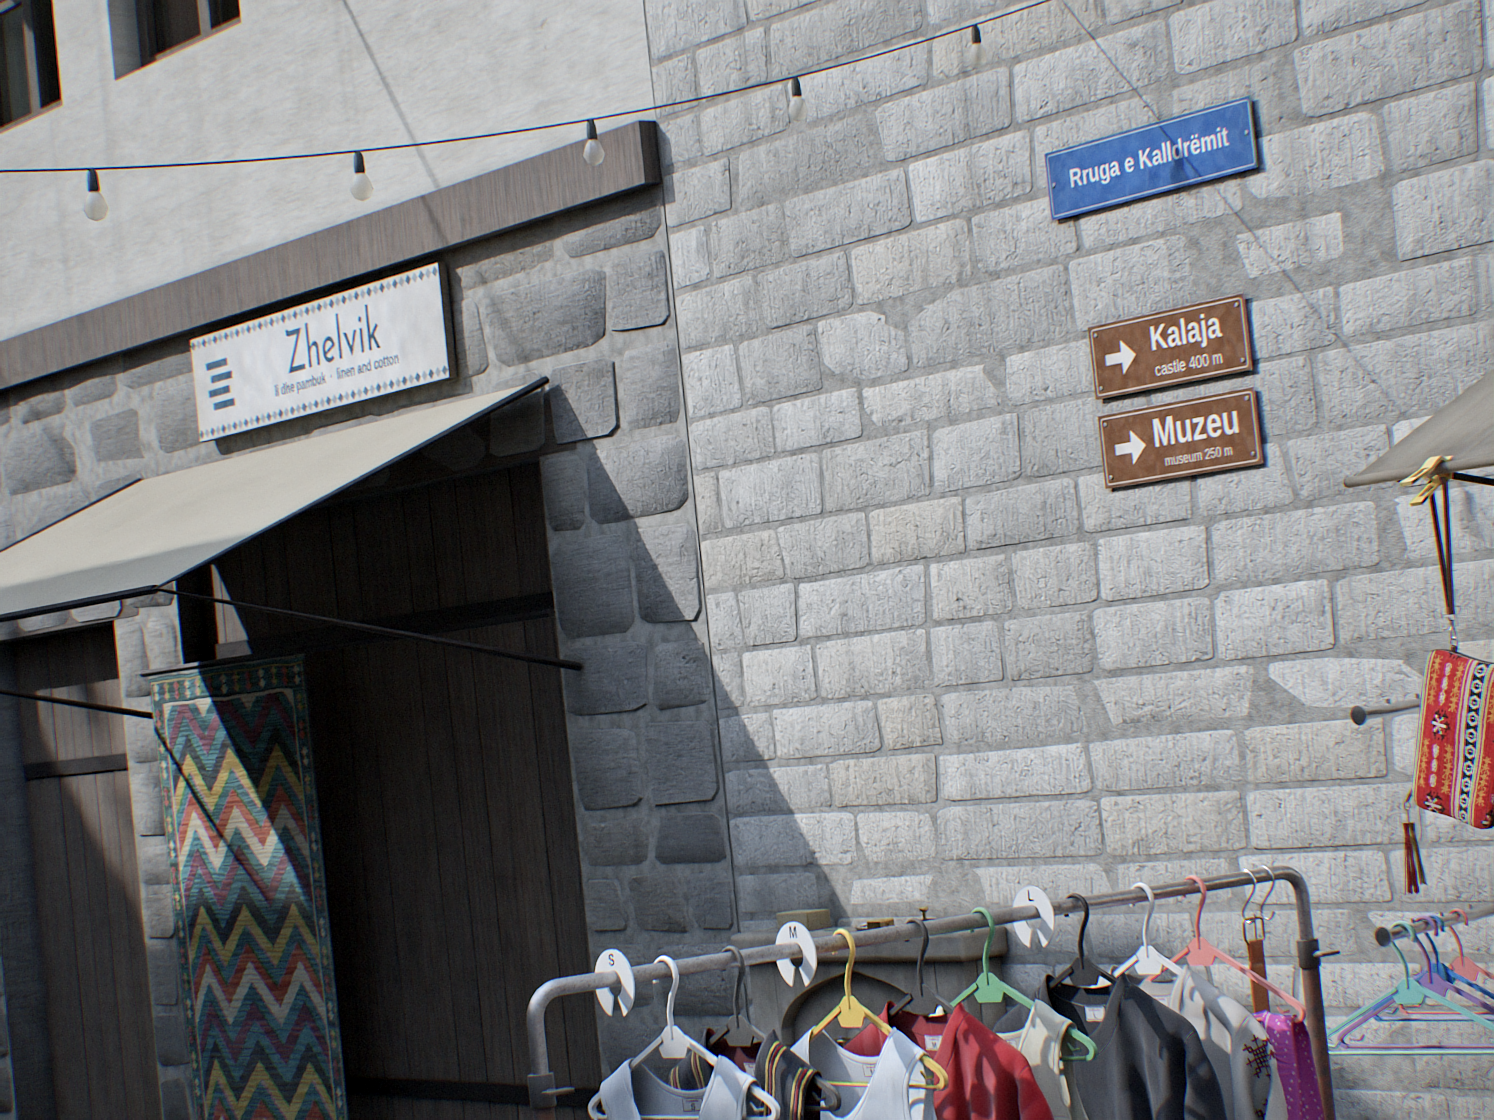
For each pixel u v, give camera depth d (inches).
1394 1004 239.27
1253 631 248.10
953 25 270.77
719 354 297.85
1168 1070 192.76
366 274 343.05
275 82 357.20
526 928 333.42
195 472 368.91
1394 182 234.98
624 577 311.10
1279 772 246.85
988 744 272.44
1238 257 247.27
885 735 282.60
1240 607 249.00
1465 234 230.07
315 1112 357.42
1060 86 261.14
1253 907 249.87
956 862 276.44
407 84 336.46
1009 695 270.02
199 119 370.82
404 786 350.24
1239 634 249.25
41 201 402.92
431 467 336.63
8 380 408.60
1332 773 242.68
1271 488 245.83
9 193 409.71
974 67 269.00
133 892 405.75
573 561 317.43
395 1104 355.35
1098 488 260.35
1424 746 197.37
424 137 334.49
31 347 403.07
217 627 380.23
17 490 412.37
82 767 414.10
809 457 288.63
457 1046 344.94
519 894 334.07
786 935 187.68
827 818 289.53
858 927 281.24
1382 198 235.93
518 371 323.37
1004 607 269.87
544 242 318.54
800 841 292.66
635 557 309.36
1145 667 257.50
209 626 381.72
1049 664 266.01
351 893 359.92
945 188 272.54
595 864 317.77
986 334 269.69
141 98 381.34
